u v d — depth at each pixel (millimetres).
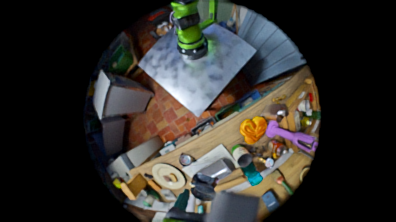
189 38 253
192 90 410
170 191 486
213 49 374
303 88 279
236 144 413
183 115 1312
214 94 406
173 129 1351
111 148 862
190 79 403
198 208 373
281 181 257
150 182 469
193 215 61
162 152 1018
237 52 367
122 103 734
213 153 424
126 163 565
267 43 429
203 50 337
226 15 720
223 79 394
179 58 391
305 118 286
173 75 405
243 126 378
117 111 705
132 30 1093
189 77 402
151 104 1323
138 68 1152
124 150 1516
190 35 241
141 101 1070
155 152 971
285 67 422
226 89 1227
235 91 1220
